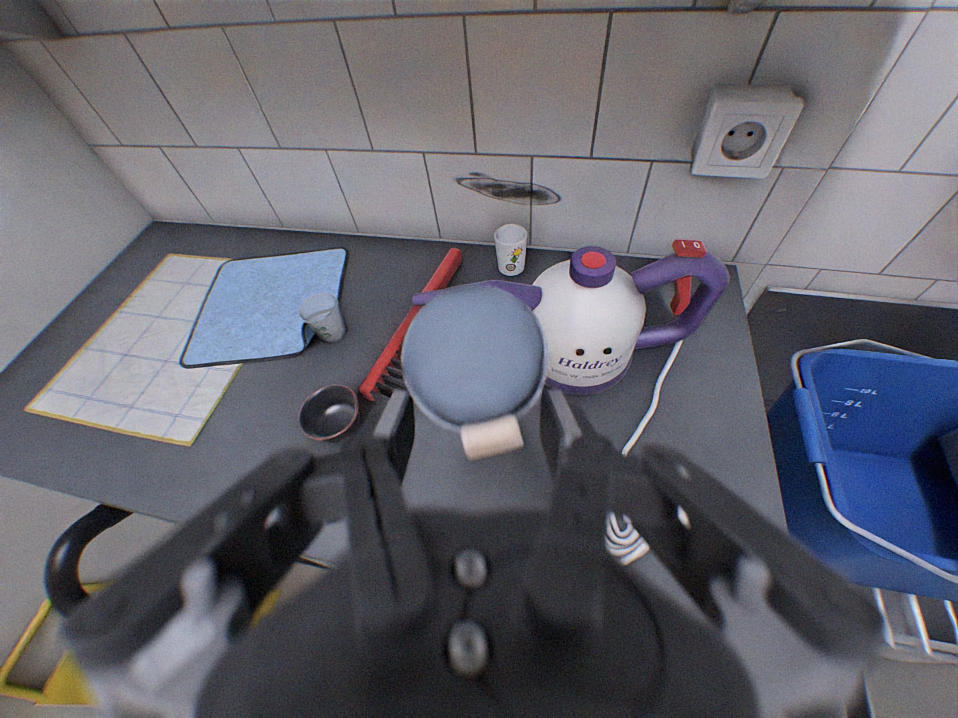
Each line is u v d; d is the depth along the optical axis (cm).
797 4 35.0
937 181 44.3
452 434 46.9
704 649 6.0
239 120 56.4
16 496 62.2
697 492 9.4
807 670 6.3
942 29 34.4
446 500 42.7
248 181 65.2
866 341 55.3
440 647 6.1
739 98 38.5
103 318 63.1
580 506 8.2
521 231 58.0
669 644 6.1
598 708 5.3
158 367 56.2
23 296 60.2
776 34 37.0
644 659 5.9
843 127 41.9
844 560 48.9
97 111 59.8
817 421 50.5
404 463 13.9
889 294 57.7
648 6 37.5
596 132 47.9
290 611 6.6
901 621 79.1
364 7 42.3
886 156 43.5
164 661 6.4
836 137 42.8
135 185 71.1
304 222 70.2
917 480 68.8
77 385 55.6
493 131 50.4
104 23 48.8
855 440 69.8
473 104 48.2
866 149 43.4
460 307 13.8
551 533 7.5
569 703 5.3
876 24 34.9
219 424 50.2
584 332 40.4
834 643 6.3
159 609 6.7
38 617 65.8
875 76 37.9
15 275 58.9
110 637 6.0
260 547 9.1
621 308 40.7
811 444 47.1
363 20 43.3
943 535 63.7
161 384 54.5
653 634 6.2
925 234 49.5
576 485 8.9
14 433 51.9
